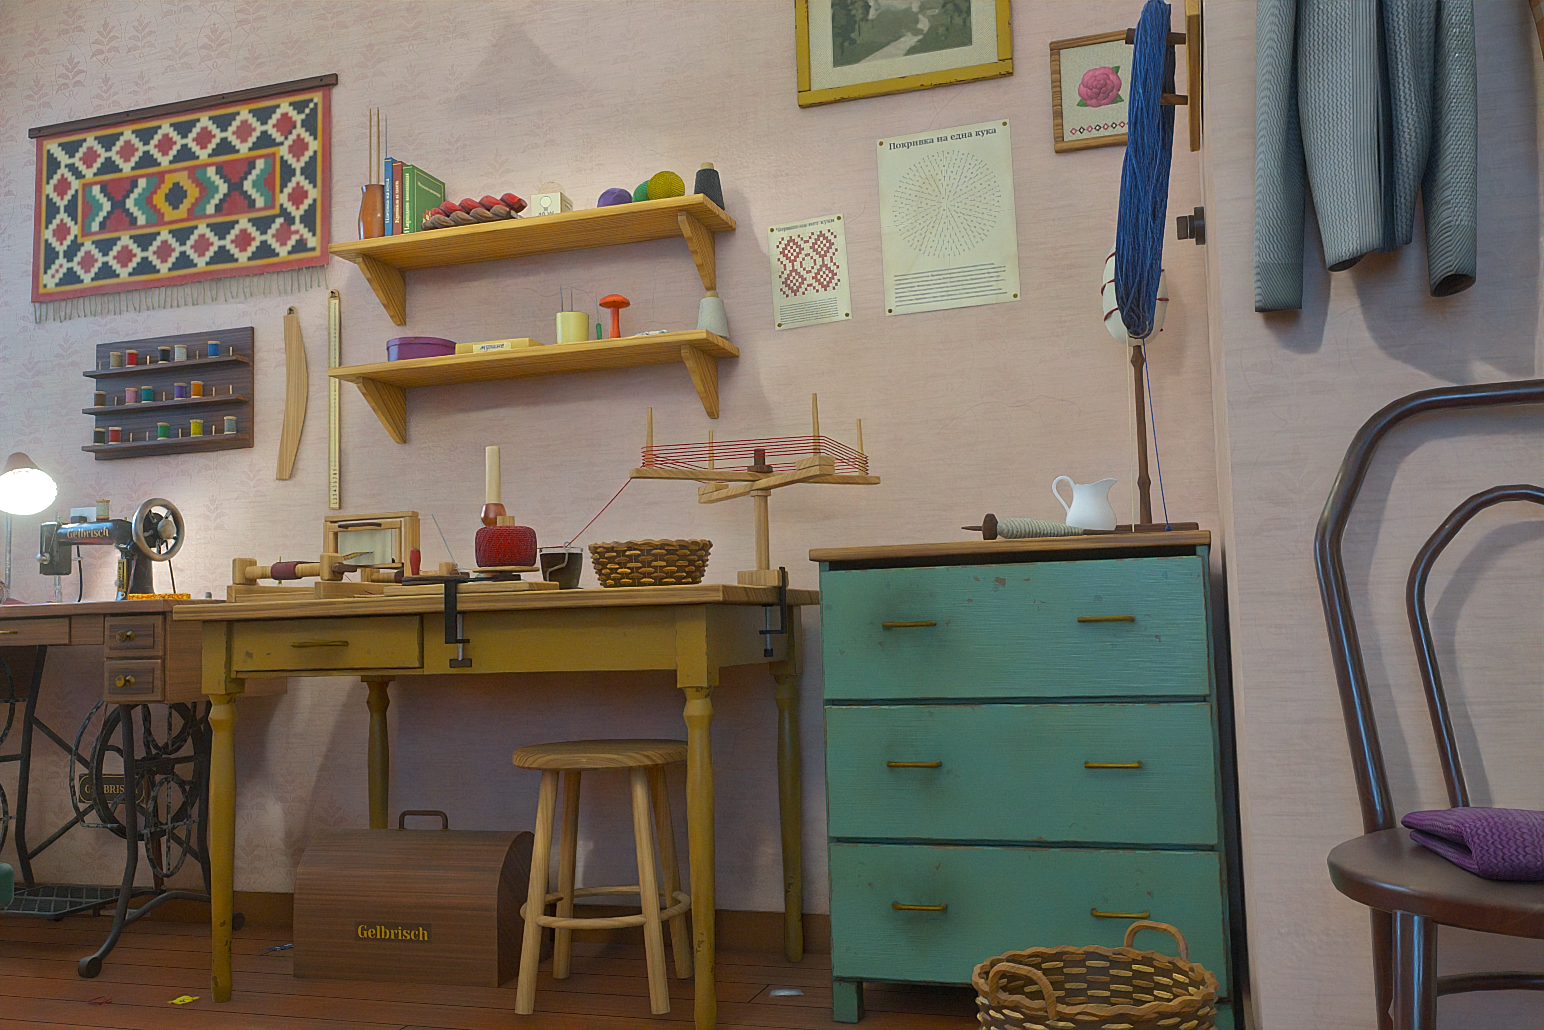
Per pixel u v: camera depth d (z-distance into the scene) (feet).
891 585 7.278
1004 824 6.999
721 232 9.429
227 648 8.151
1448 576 4.697
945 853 7.084
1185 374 8.380
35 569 11.135
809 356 9.159
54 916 8.978
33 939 9.934
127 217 11.068
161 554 9.668
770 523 9.160
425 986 8.269
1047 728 6.966
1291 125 4.732
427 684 9.902
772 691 9.070
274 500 10.442
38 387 11.266
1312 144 4.566
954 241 8.897
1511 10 4.765
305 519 10.340
